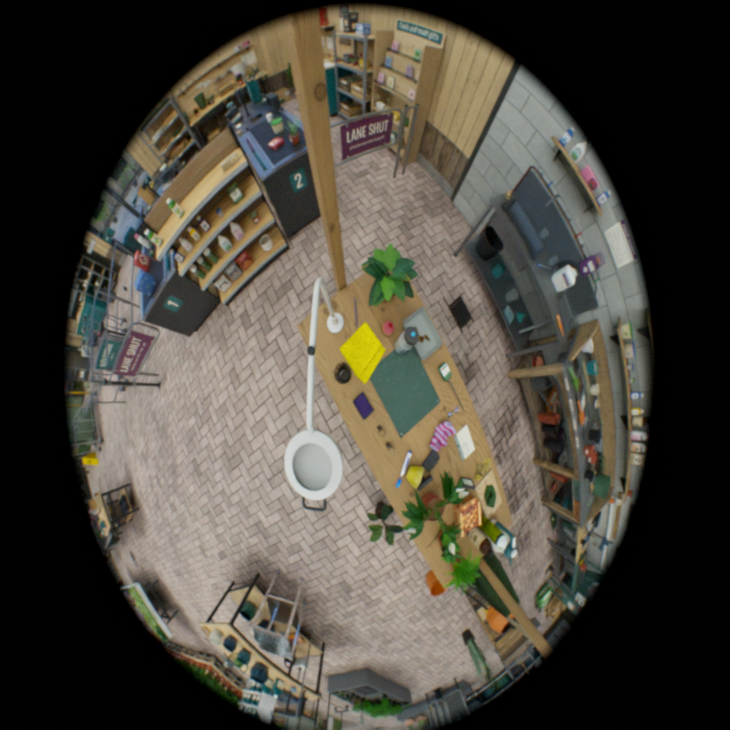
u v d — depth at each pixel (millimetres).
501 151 967
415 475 814
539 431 1640
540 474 1781
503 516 873
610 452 779
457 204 1952
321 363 923
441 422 911
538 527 1720
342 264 762
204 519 1699
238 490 1747
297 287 1893
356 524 1747
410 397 914
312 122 220
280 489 1761
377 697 1228
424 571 1705
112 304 1886
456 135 1263
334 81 1480
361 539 1736
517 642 873
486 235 1612
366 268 725
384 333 905
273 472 1772
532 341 1821
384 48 774
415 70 864
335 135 2080
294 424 1807
